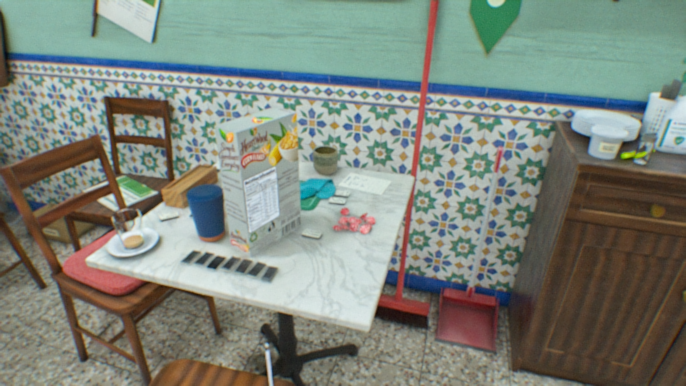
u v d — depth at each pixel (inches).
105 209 68.13
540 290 53.48
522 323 60.33
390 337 67.69
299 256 39.07
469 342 66.71
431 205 69.44
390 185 52.39
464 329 69.19
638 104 53.46
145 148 81.36
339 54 62.07
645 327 51.62
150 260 38.15
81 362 62.12
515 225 66.82
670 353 52.02
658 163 44.21
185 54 69.30
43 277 79.25
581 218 47.26
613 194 45.12
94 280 50.43
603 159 44.92
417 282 77.29
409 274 77.13
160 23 67.94
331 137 68.86
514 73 56.49
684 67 50.52
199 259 37.84
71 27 73.19
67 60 76.45
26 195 99.08
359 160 69.36
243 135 33.44
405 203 48.38
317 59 63.38
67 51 75.86
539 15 52.48
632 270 48.42
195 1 64.51
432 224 71.08
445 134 63.19
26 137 89.68
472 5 54.01
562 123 55.78
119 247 39.34
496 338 67.70
